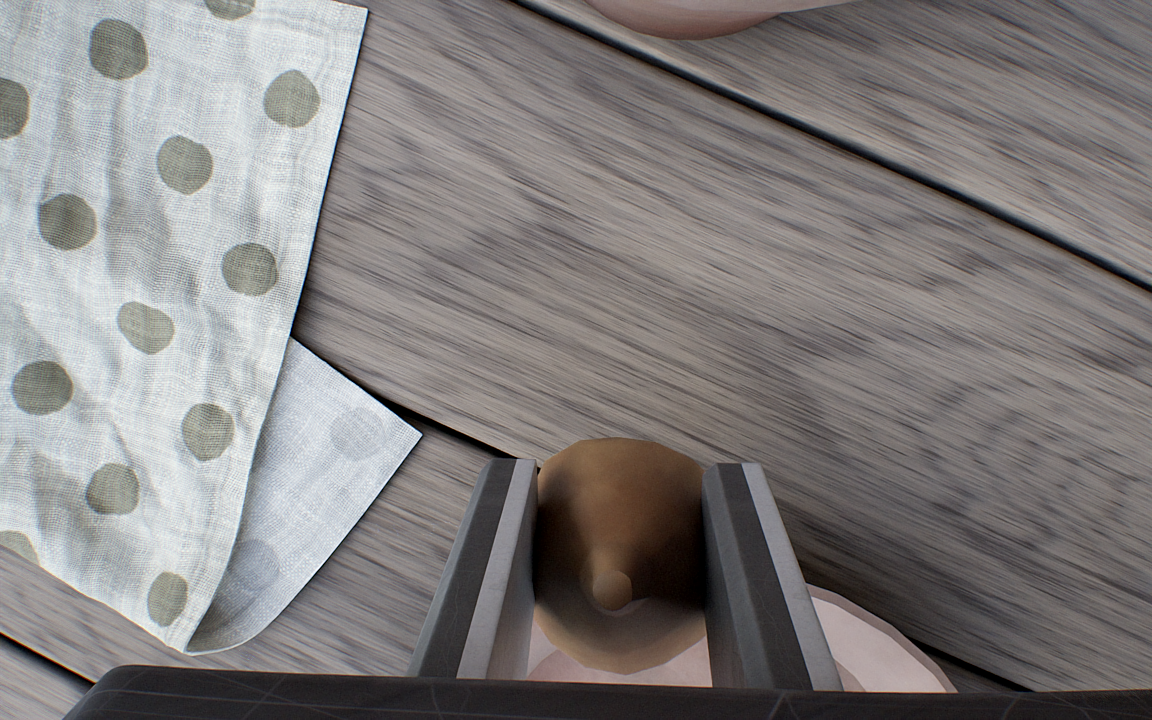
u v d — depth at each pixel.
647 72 0.207
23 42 0.189
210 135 0.212
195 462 0.215
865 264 0.208
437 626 0.091
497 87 0.209
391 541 0.220
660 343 0.212
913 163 0.207
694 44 0.207
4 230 0.198
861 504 0.213
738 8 0.110
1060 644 0.213
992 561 0.213
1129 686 0.213
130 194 0.210
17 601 0.227
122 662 0.227
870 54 0.205
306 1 0.209
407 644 0.222
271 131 0.212
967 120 0.205
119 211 0.209
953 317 0.208
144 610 0.215
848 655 0.204
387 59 0.210
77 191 0.206
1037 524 0.211
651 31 0.196
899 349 0.210
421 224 0.213
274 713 0.065
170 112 0.210
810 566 0.215
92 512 0.216
